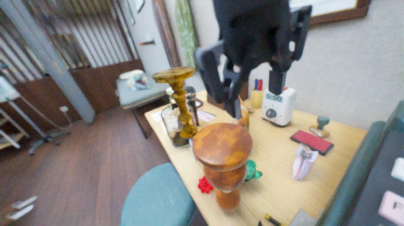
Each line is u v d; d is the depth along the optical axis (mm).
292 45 463
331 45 383
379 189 157
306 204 254
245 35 117
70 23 4020
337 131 403
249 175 276
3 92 1662
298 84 497
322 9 362
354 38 343
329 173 298
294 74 494
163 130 557
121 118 2495
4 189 1398
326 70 414
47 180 1416
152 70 2504
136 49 2931
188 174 353
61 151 1850
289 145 385
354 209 150
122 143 1792
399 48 296
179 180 601
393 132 206
